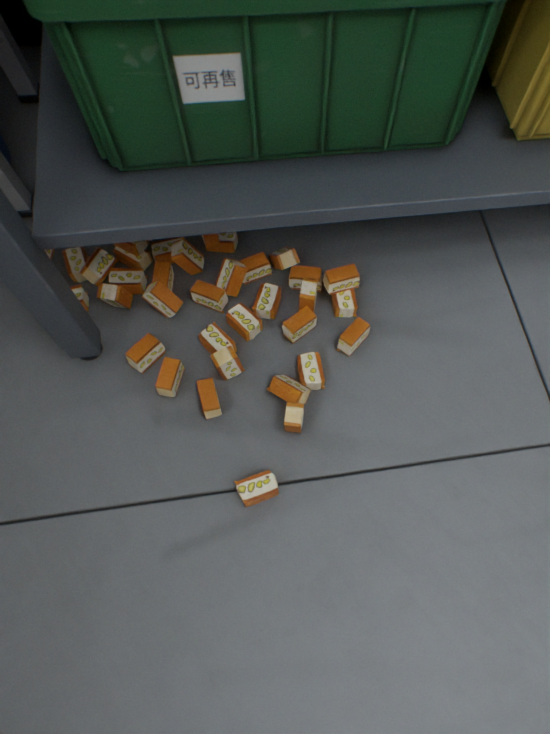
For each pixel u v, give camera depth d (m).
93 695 0.501
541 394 0.656
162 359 0.649
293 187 0.507
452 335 0.684
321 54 0.421
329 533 0.574
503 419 0.639
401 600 0.550
